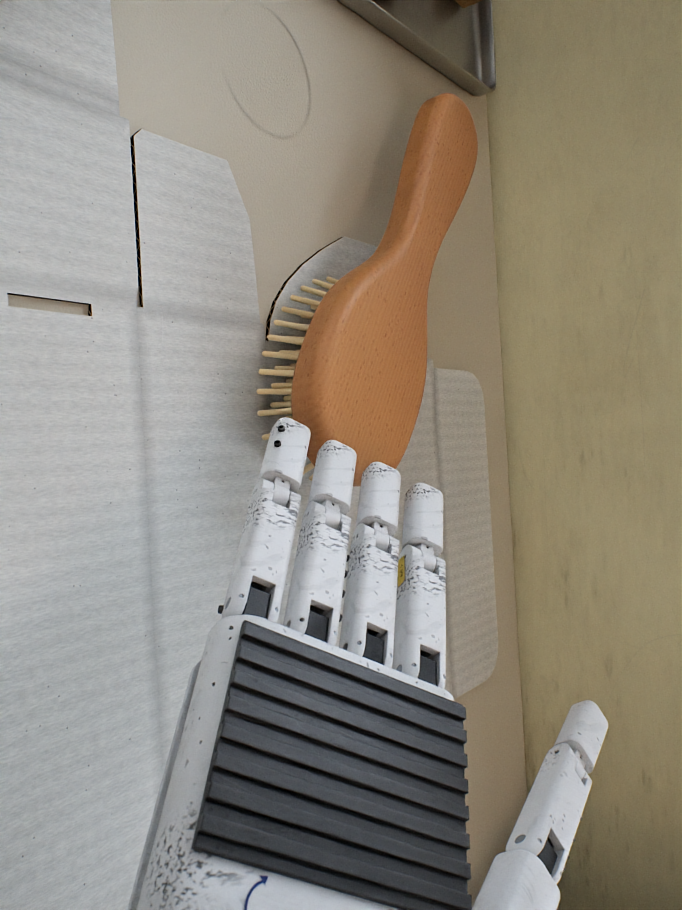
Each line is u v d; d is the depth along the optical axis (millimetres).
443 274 495
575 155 527
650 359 500
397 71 462
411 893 174
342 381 323
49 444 264
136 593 290
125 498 288
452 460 486
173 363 310
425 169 391
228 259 337
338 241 402
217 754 171
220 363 330
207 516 320
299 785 176
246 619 203
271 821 169
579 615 537
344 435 321
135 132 304
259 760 176
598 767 531
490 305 547
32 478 259
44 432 263
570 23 527
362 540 254
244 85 355
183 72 325
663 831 504
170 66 320
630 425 510
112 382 286
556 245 538
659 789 505
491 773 513
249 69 358
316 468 272
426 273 383
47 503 262
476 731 500
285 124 377
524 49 549
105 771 275
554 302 541
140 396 296
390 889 173
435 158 397
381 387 346
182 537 309
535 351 551
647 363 501
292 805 174
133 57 305
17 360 256
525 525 561
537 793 244
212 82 339
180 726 201
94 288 282
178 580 306
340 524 252
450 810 192
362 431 332
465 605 490
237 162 349
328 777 183
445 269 497
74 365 273
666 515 497
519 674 556
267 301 360
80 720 268
